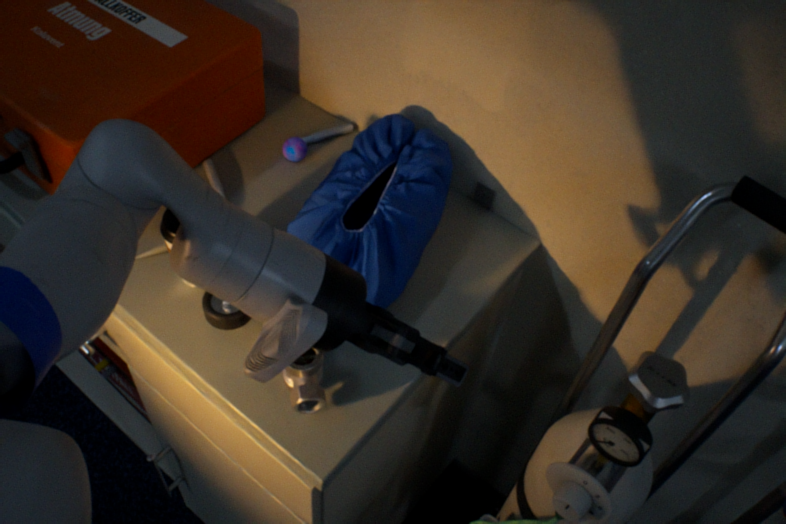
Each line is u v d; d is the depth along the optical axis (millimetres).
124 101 854
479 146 948
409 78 957
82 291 363
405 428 960
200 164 1015
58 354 356
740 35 640
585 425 768
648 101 746
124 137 473
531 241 974
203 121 961
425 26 885
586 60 766
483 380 1278
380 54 966
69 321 355
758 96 663
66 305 353
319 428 770
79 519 236
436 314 881
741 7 624
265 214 963
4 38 921
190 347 820
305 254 558
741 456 965
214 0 1134
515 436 1327
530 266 1023
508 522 813
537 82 826
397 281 852
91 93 859
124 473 1514
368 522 1122
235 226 526
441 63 905
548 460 801
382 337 573
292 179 1011
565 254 962
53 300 346
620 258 902
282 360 531
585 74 777
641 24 699
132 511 1462
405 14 894
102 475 1506
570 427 794
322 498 814
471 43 854
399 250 850
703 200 683
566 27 758
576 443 769
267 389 794
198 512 1361
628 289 738
